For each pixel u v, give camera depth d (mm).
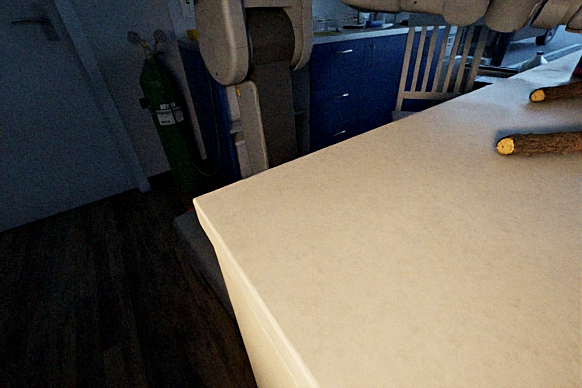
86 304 1103
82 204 1660
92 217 1574
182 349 946
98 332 1005
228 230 189
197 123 1794
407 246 172
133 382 866
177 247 1356
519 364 115
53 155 1465
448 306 138
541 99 399
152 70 1335
